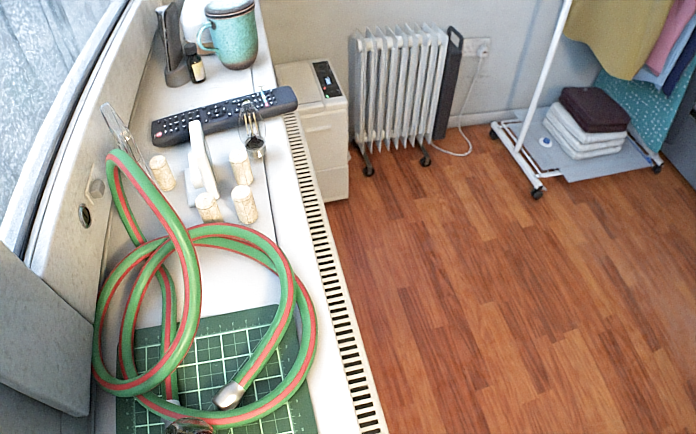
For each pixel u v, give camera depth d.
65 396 0.249
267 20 1.306
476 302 1.343
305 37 1.397
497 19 1.491
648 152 1.750
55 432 0.244
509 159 1.791
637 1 1.012
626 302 1.314
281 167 0.492
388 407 1.131
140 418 0.302
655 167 1.738
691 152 1.620
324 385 0.329
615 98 1.649
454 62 1.382
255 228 0.434
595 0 1.197
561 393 1.126
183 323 0.286
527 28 1.550
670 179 1.733
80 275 0.320
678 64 1.159
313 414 0.311
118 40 0.506
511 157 1.800
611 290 1.350
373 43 1.296
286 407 0.314
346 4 1.326
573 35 1.374
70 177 0.329
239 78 0.627
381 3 1.350
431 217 1.577
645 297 1.322
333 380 0.332
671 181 1.724
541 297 1.345
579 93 1.573
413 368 1.205
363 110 1.486
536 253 1.464
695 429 0.985
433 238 1.514
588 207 1.609
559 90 1.887
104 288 0.360
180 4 0.799
